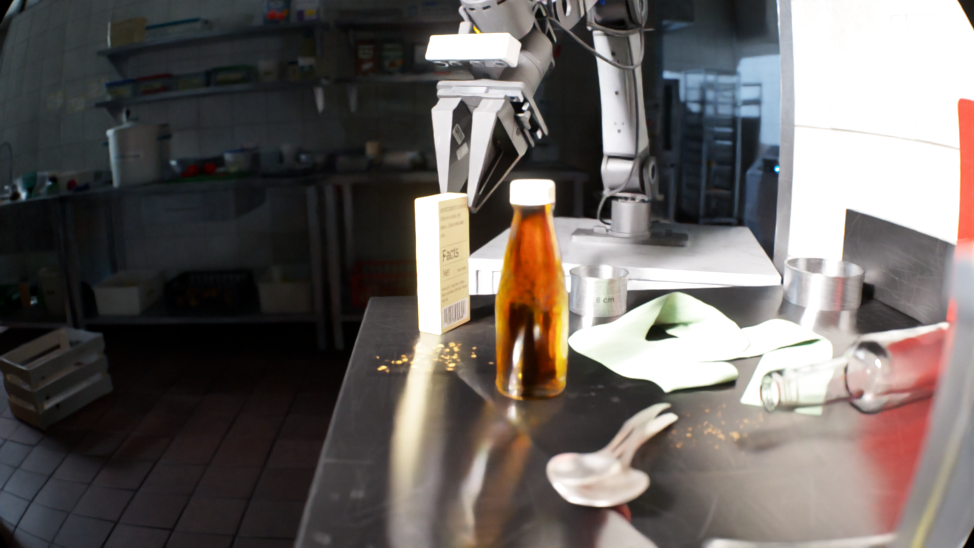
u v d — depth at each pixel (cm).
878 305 68.4
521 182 45.6
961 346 10.4
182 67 332.3
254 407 255.8
